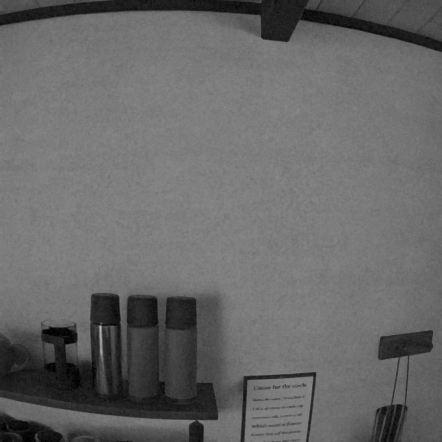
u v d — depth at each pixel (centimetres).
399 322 103.3
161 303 98.4
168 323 83.0
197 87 104.2
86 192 99.2
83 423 93.1
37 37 101.8
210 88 104.5
